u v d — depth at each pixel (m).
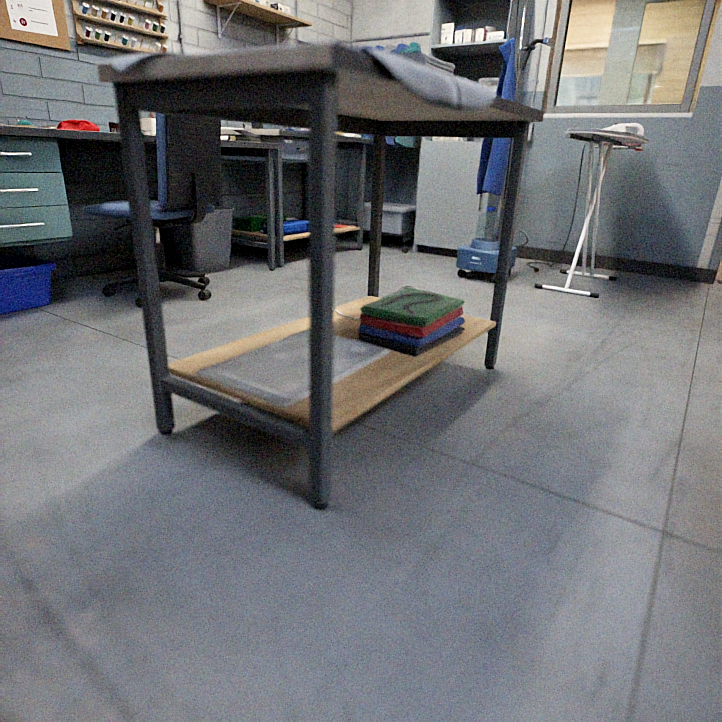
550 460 1.352
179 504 1.124
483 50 3.766
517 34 3.557
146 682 0.747
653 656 0.820
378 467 1.290
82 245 2.991
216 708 0.716
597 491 1.231
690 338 2.388
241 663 0.780
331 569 0.965
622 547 1.053
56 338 2.055
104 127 2.938
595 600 0.921
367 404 1.199
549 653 0.817
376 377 1.339
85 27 2.736
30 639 0.804
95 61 2.816
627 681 0.778
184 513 1.097
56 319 2.278
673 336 2.407
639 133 3.360
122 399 1.581
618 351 2.179
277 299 2.738
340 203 4.925
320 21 4.150
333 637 0.829
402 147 4.247
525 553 1.025
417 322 1.463
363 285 3.117
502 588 0.938
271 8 3.420
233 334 2.185
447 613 0.882
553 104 3.810
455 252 4.132
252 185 3.957
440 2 3.719
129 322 2.280
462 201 3.928
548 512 1.149
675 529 1.112
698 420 1.604
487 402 1.664
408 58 1.552
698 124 3.361
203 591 0.905
